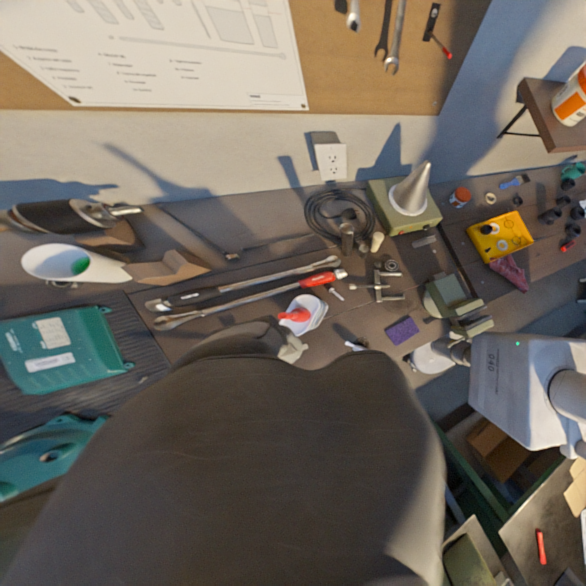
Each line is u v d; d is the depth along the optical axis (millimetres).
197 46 240
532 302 2059
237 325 83
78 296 390
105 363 372
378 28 282
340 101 360
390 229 581
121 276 396
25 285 368
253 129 369
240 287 462
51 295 378
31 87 227
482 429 1392
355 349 518
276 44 262
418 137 535
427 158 638
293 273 502
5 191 328
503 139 684
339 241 578
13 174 310
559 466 840
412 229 628
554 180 1055
